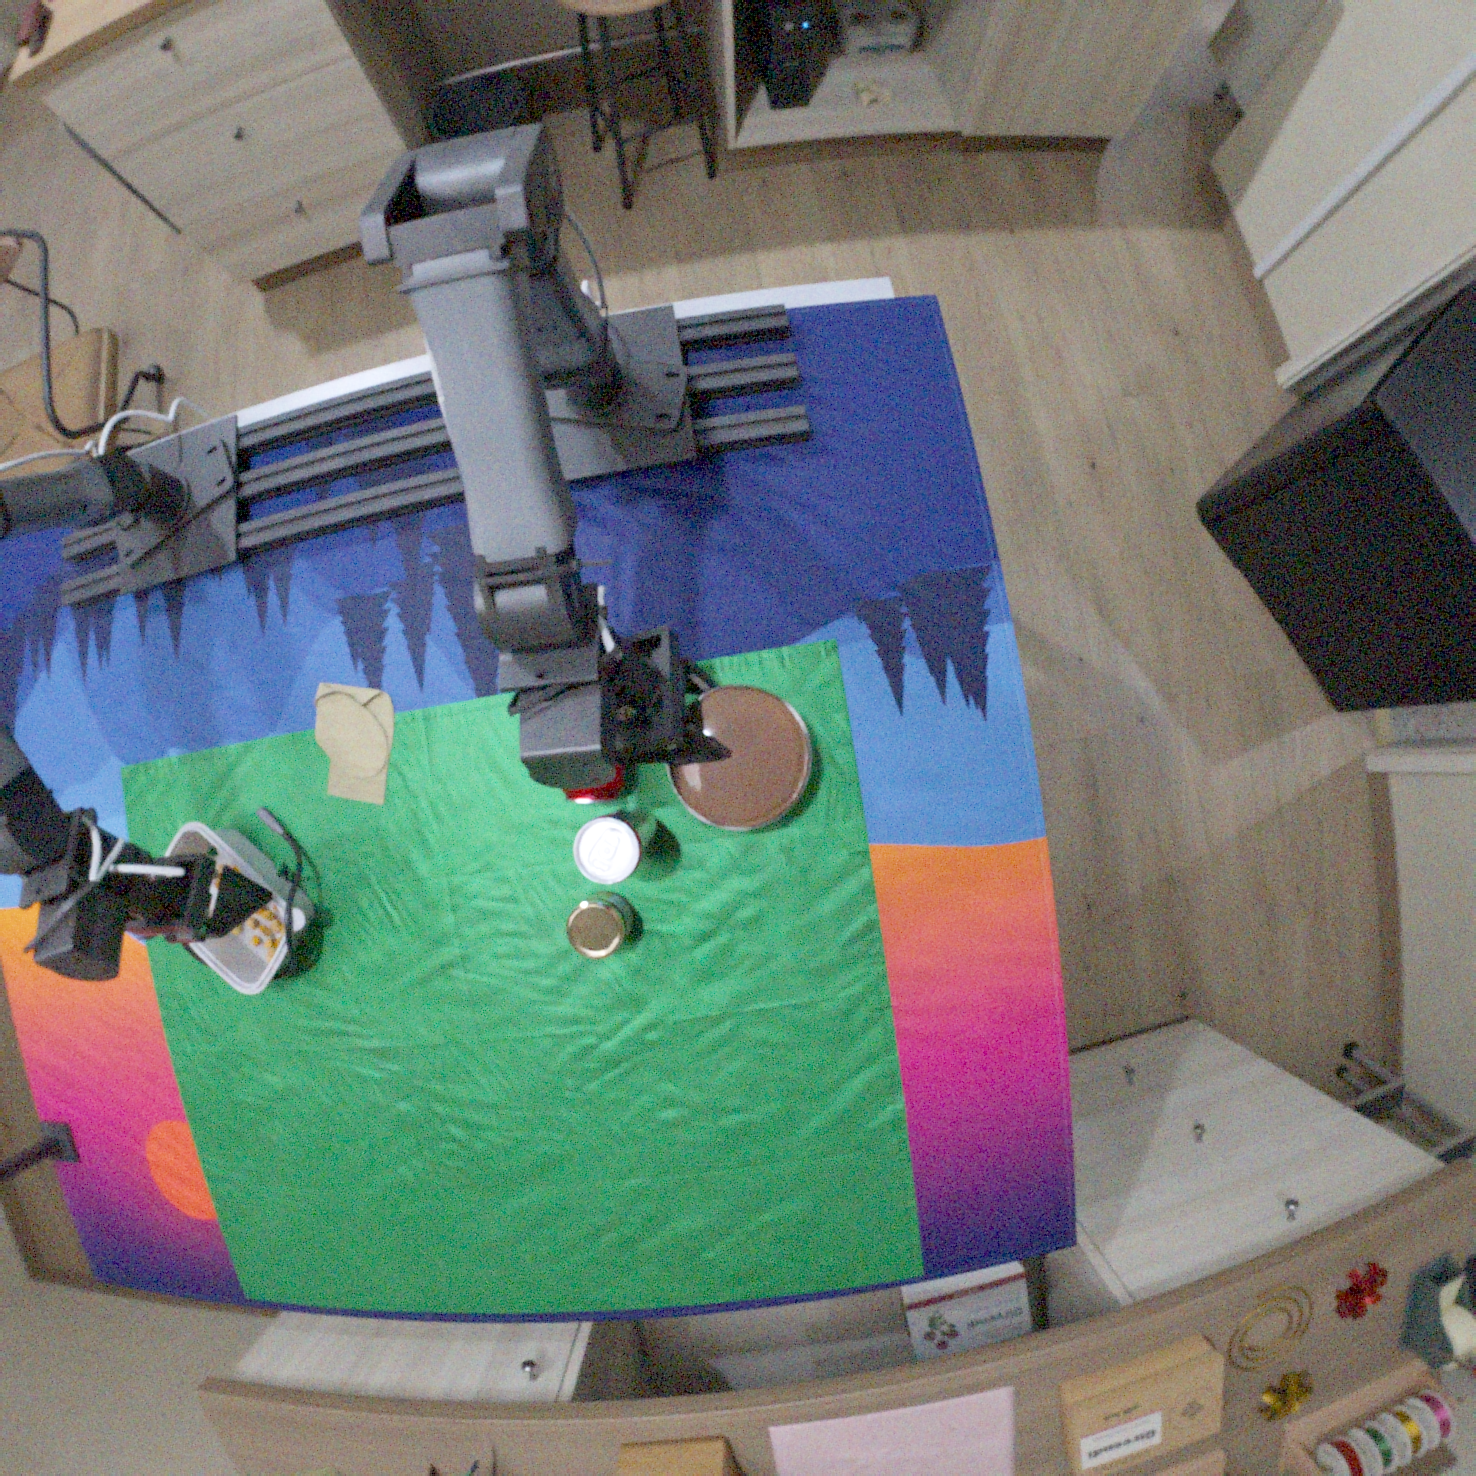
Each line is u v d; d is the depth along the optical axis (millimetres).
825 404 767
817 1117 740
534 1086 743
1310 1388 648
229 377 1635
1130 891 1574
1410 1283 656
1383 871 1544
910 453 764
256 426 741
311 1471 660
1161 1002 1564
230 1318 1458
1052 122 1481
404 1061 745
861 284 775
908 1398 665
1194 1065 1257
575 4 1044
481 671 759
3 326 1657
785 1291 732
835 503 763
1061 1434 660
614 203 1641
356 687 756
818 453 765
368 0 1056
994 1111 739
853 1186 737
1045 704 1590
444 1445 664
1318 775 1579
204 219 1276
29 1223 1554
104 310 1651
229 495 732
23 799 428
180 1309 1468
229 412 1631
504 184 292
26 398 1144
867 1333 1058
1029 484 1607
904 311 770
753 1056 743
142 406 1636
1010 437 1612
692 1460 631
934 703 755
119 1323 1363
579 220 1640
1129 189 1637
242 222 1332
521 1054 744
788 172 1641
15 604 769
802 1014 744
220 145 1100
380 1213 738
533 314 489
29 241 1669
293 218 1380
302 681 761
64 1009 749
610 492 765
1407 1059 1466
